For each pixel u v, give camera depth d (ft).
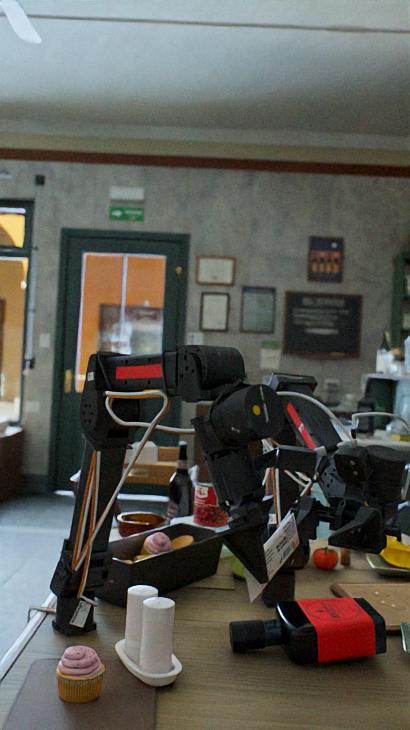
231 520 2.368
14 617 9.880
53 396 19.069
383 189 18.956
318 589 4.363
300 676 3.111
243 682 3.022
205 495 4.916
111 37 14.041
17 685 2.885
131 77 15.969
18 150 19.090
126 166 19.134
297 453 2.515
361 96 16.362
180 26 13.430
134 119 18.734
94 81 16.312
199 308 19.030
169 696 2.860
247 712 2.762
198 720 2.679
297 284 18.989
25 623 9.680
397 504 3.234
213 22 12.316
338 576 4.663
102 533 3.397
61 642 3.344
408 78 15.234
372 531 2.913
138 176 19.123
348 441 2.564
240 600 4.081
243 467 2.544
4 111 18.649
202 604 3.978
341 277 18.897
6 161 19.217
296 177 19.018
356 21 12.883
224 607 3.948
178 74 15.666
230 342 19.018
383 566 4.885
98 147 19.156
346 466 3.113
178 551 4.131
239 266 19.033
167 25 13.418
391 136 18.962
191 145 19.094
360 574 4.736
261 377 18.991
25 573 11.902
